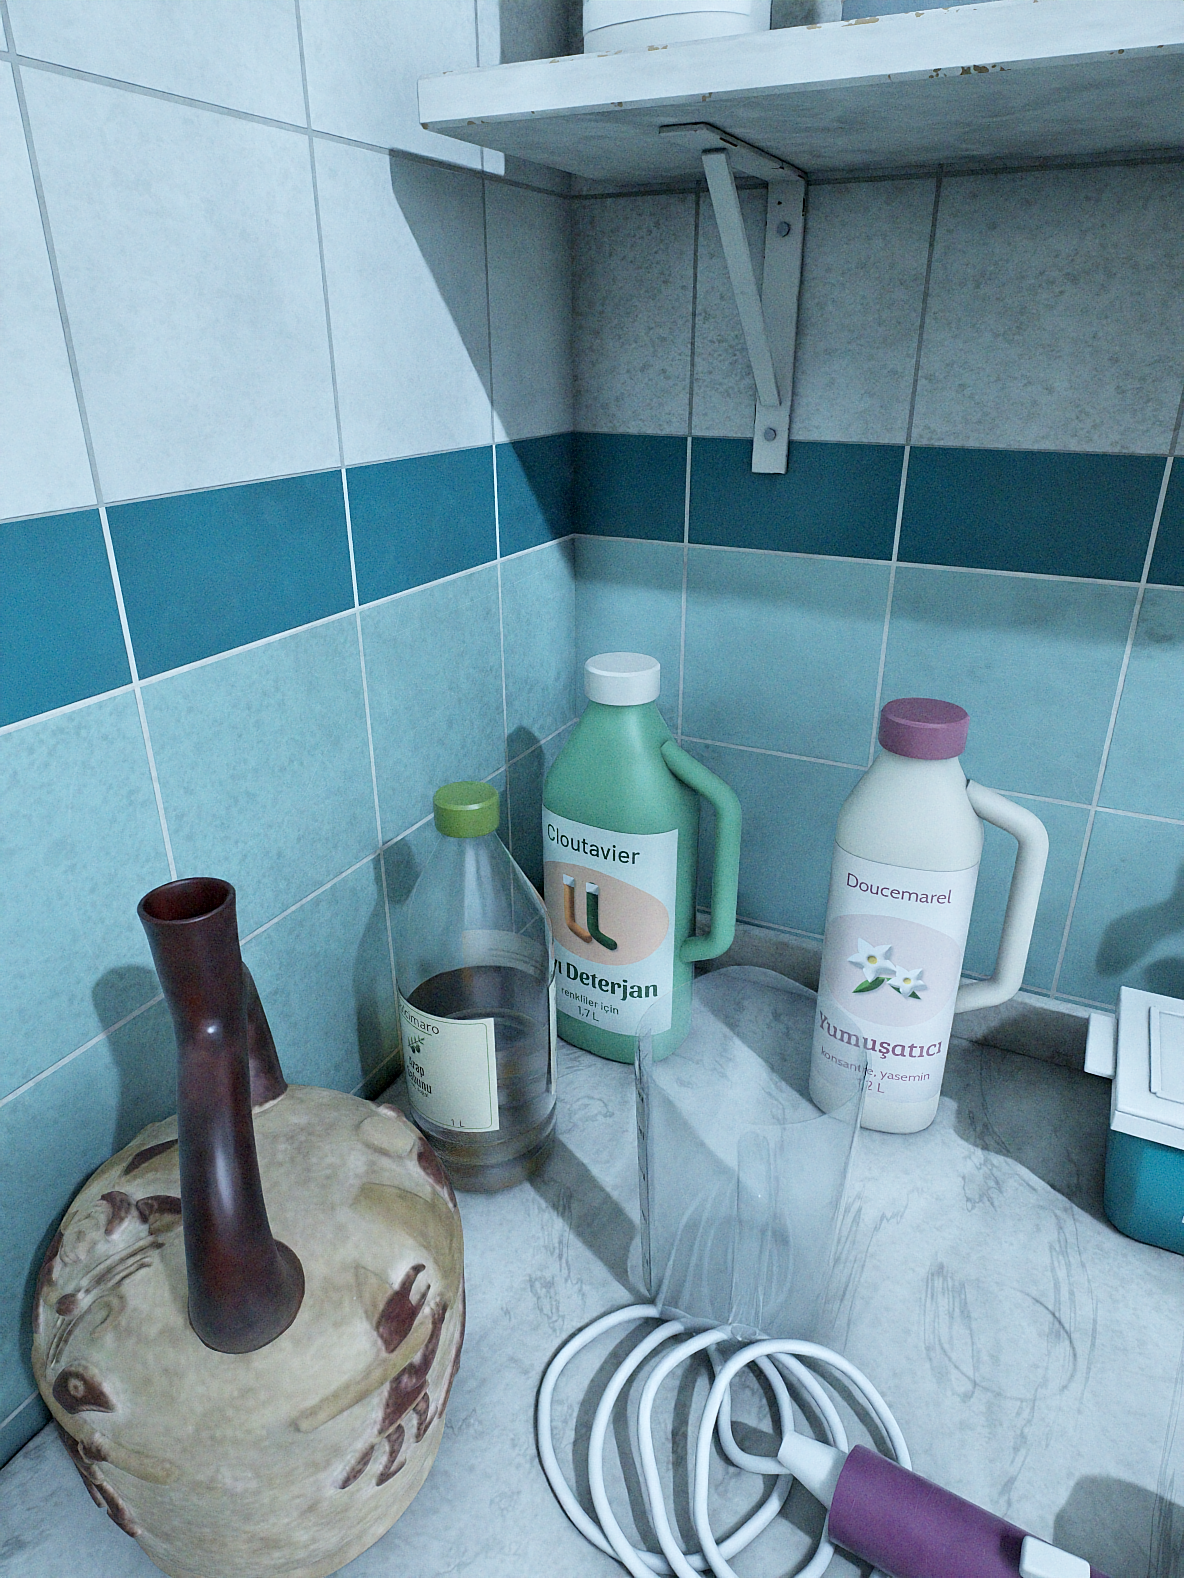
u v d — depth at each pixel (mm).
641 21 491
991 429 622
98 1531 418
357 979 624
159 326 416
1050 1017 677
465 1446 450
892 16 390
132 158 392
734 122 472
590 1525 414
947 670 688
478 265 604
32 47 351
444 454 608
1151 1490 433
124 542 420
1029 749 683
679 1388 475
